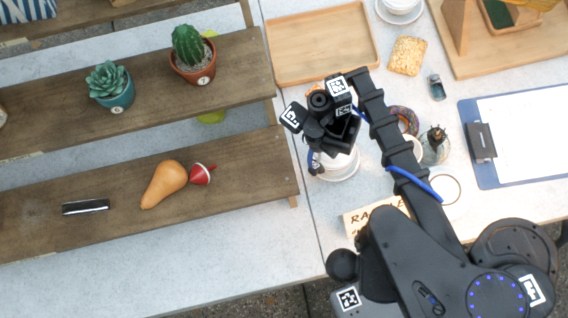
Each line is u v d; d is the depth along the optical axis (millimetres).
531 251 1008
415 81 1591
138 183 1422
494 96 1554
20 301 1478
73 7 1238
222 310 2171
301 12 1659
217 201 1391
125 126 1306
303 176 1529
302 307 2152
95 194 1421
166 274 1471
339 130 1164
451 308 741
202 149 1438
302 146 1555
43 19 1234
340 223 1479
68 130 1314
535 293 919
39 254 1383
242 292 1442
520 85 1563
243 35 1359
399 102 1575
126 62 1360
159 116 1307
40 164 1599
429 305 749
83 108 1329
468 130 1503
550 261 997
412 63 1574
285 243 1473
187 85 1327
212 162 1424
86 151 1601
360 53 1627
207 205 1389
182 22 1713
